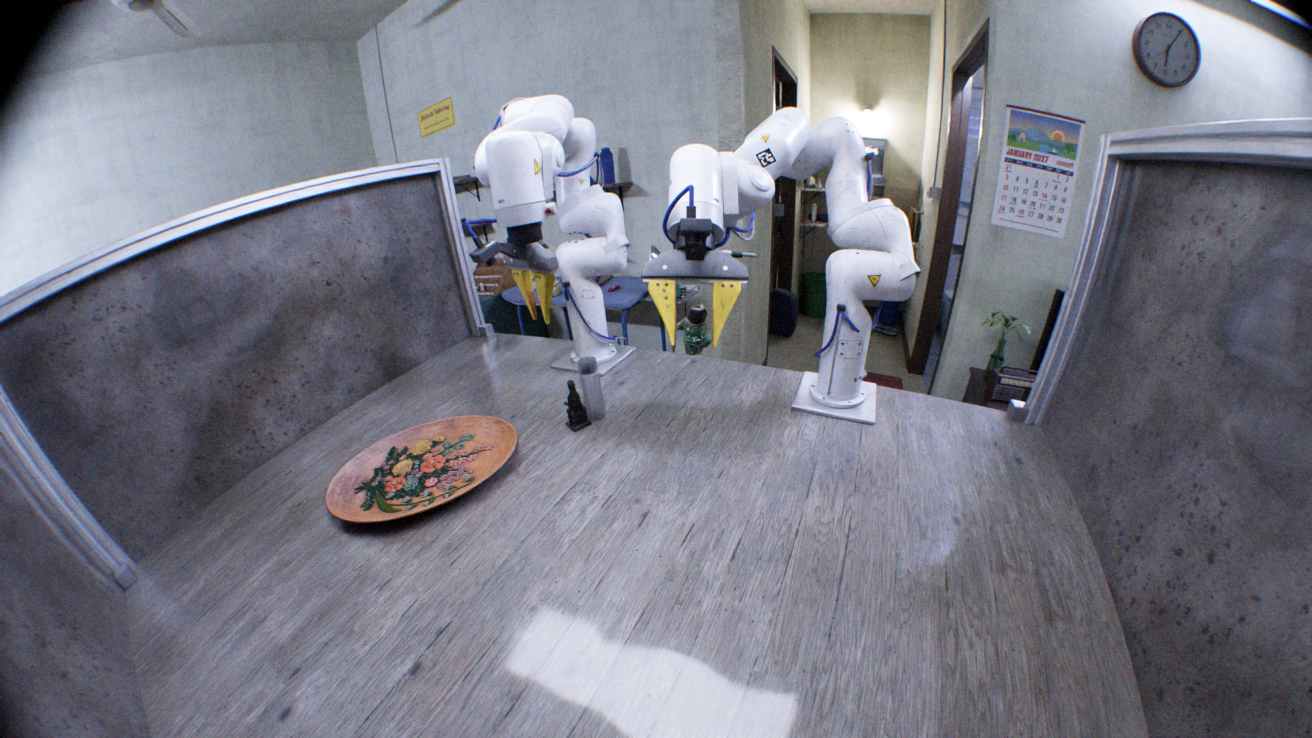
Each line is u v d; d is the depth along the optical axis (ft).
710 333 7.258
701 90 4.938
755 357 8.376
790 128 1.904
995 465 2.111
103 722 0.547
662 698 1.256
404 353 3.674
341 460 2.508
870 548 1.730
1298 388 0.468
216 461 2.128
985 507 1.848
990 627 1.310
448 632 1.460
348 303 2.989
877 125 9.356
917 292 9.239
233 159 4.938
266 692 1.104
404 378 3.620
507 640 1.445
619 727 1.172
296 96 5.558
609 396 3.015
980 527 1.744
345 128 6.954
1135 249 1.339
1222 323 0.798
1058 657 1.128
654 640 1.447
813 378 3.032
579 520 1.991
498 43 5.395
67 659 0.546
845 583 1.593
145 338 1.503
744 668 1.332
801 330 11.586
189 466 1.925
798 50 7.515
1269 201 0.490
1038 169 3.641
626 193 6.364
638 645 1.432
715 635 1.452
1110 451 1.523
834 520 1.893
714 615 1.525
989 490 1.946
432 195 3.452
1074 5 2.234
